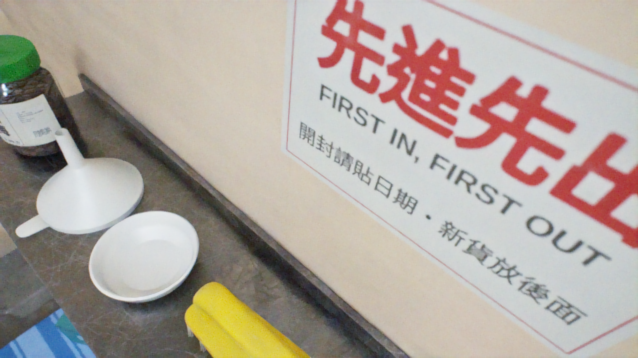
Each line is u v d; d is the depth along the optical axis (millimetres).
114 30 432
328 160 287
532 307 227
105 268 399
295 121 289
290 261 415
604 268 183
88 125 560
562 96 156
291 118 291
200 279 418
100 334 367
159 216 437
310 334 393
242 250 450
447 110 196
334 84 241
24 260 973
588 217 176
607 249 177
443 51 181
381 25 196
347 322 392
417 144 221
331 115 258
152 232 441
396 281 312
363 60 215
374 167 256
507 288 233
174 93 412
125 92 517
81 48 546
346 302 396
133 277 406
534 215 194
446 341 309
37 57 447
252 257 445
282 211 386
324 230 348
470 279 251
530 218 196
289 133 303
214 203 475
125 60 457
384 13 191
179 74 381
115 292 382
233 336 307
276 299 414
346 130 256
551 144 169
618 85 142
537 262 208
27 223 434
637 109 142
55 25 571
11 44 439
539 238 199
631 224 164
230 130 370
